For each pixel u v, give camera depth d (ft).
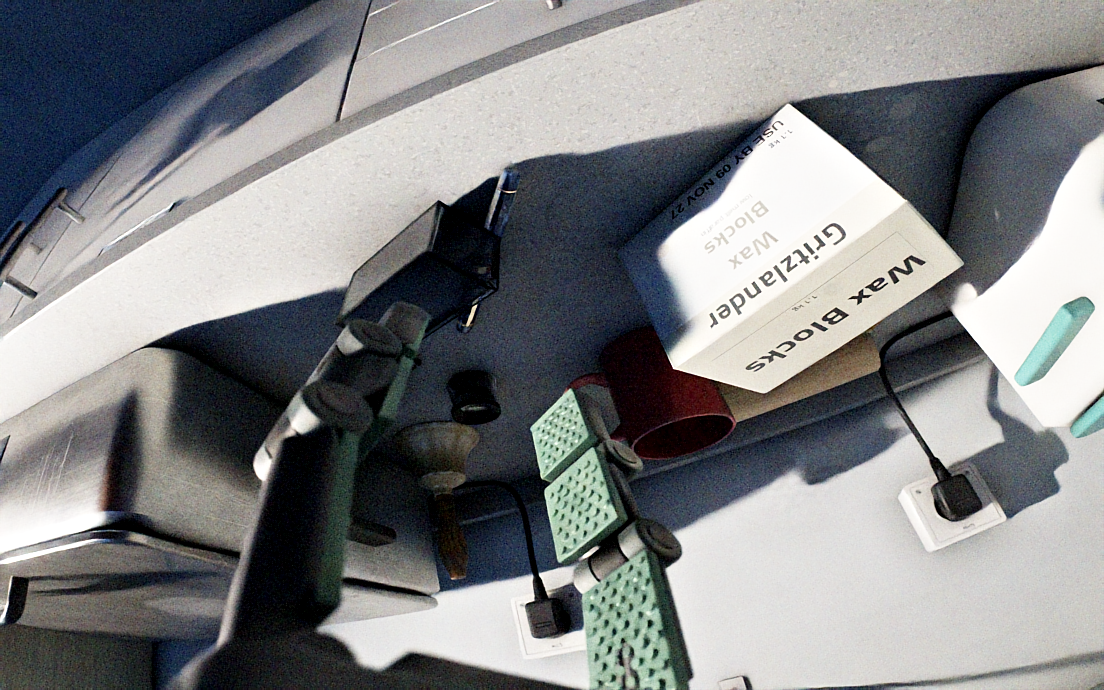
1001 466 1.625
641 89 0.876
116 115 3.056
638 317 1.420
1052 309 0.980
